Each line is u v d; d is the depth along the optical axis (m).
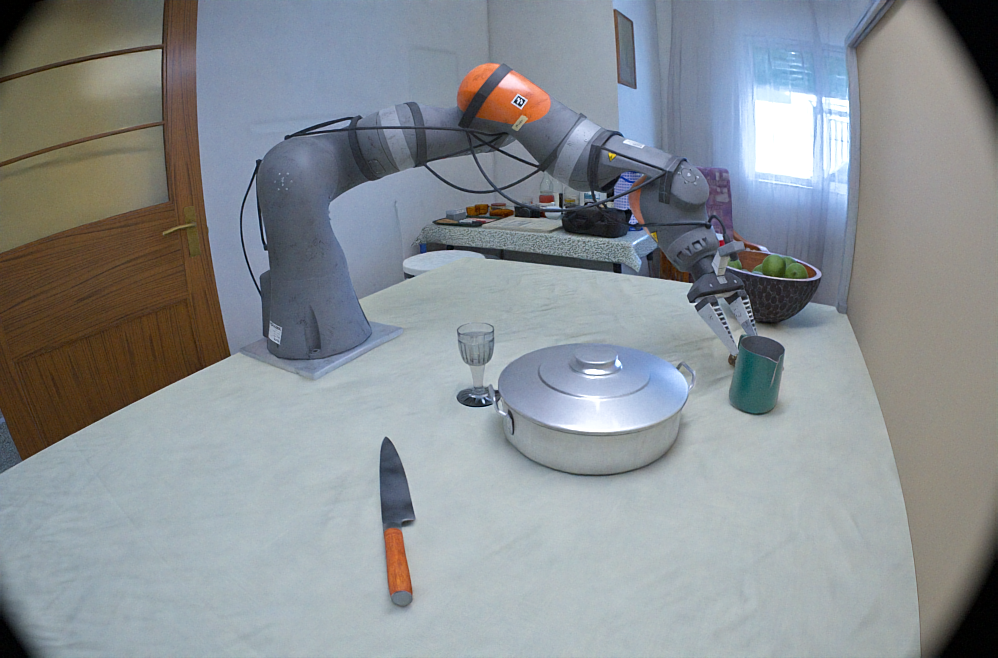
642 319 1.167
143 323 1.370
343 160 0.968
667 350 0.995
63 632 0.318
